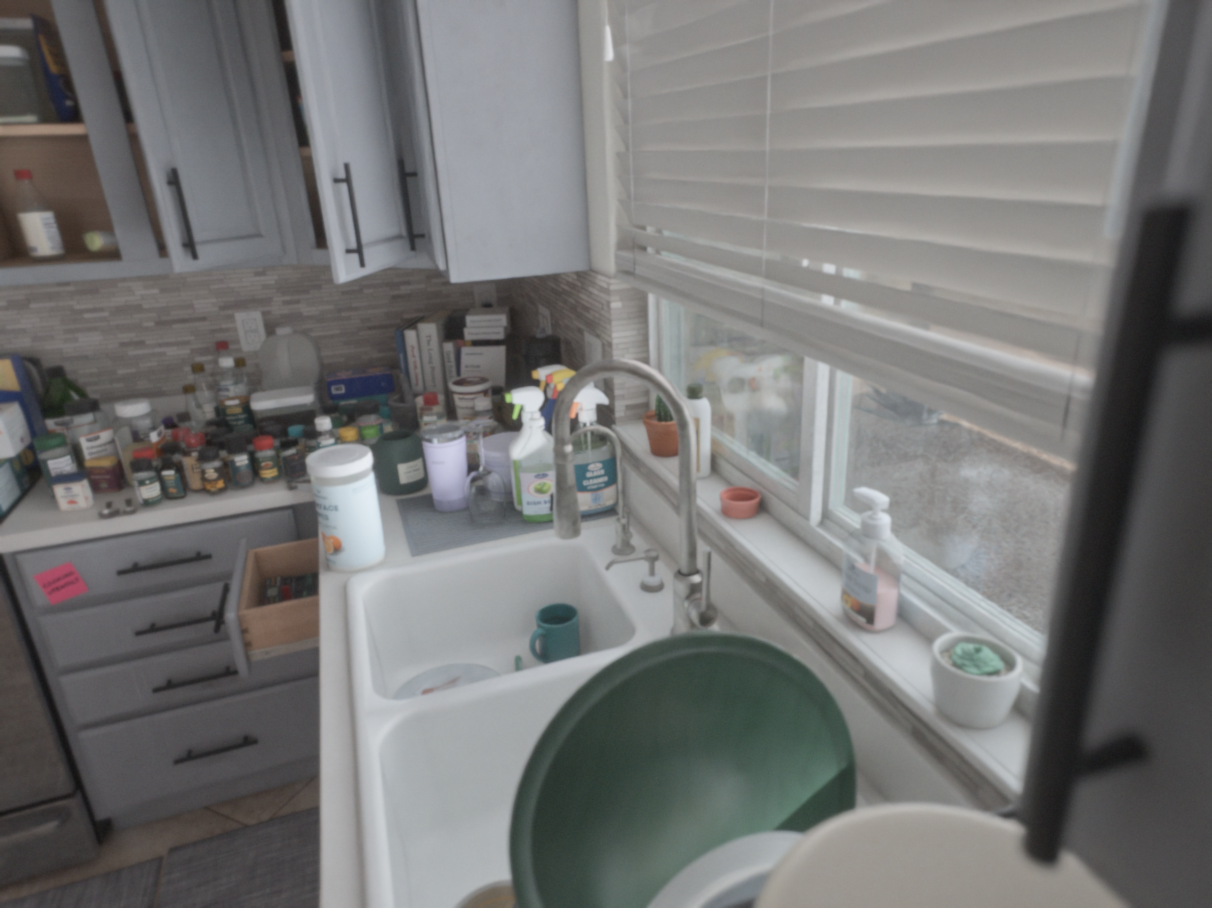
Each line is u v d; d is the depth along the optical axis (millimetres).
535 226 1674
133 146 2090
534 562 1556
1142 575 231
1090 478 199
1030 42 641
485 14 1515
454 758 1143
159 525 1810
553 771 636
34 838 1893
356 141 1572
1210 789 223
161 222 1738
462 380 2125
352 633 1287
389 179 1709
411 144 1771
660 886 676
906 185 815
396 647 1501
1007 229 698
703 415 1398
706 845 686
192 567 1878
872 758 948
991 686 788
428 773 1135
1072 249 647
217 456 1841
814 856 407
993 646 847
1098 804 259
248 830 2109
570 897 651
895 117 801
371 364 2472
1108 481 196
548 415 1797
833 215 933
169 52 1696
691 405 1402
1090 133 618
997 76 689
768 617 1148
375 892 838
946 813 429
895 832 418
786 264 1005
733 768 687
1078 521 205
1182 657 223
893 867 399
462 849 1134
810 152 932
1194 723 224
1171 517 220
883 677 910
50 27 1856
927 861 402
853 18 829
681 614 1206
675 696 663
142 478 1831
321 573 1498
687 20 1209
